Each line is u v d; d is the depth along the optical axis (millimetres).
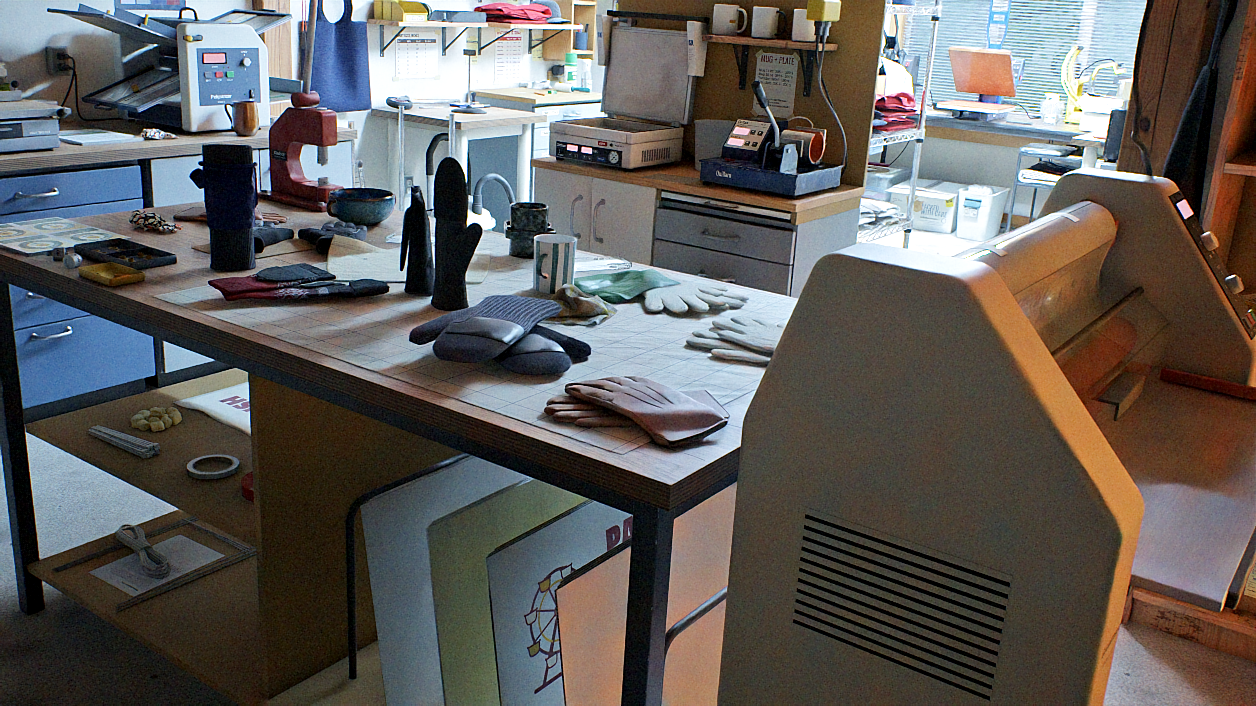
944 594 1130
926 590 1142
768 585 1256
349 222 2612
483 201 5905
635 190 3569
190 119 3973
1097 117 6671
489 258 2365
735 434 1511
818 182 3395
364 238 2458
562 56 6144
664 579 1469
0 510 3060
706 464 1410
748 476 1241
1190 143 2534
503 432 1493
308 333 1825
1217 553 1168
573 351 1773
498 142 5758
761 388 1208
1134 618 2824
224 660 2239
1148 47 2758
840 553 1191
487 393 1605
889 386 1118
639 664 1493
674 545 1938
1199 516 1253
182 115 3992
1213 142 2844
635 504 1438
